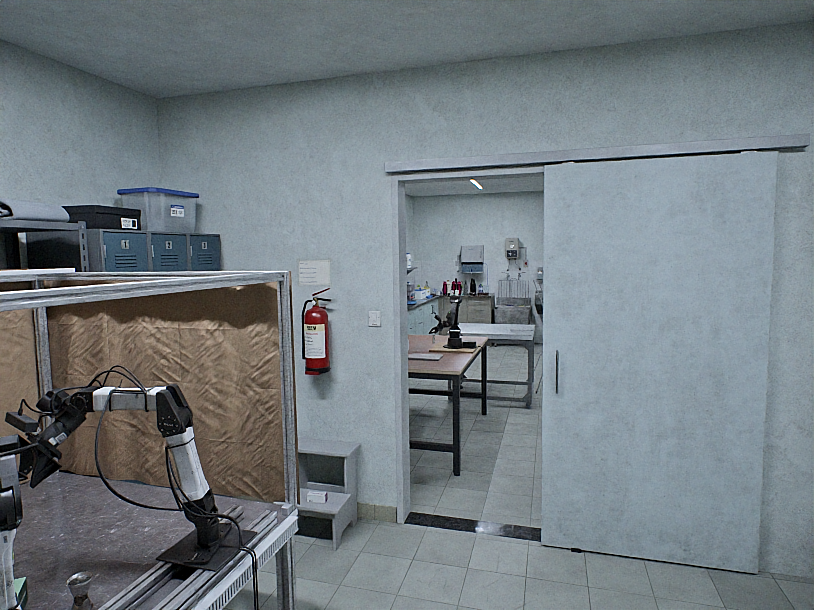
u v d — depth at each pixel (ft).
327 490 10.603
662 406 8.736
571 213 8.855
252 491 6.153
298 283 10.601
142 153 10.780
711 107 8.283
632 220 8.600
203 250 10.300
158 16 7.323
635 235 8.609
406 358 10.515
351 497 10.206
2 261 8.051
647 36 8.300
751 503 8.495
